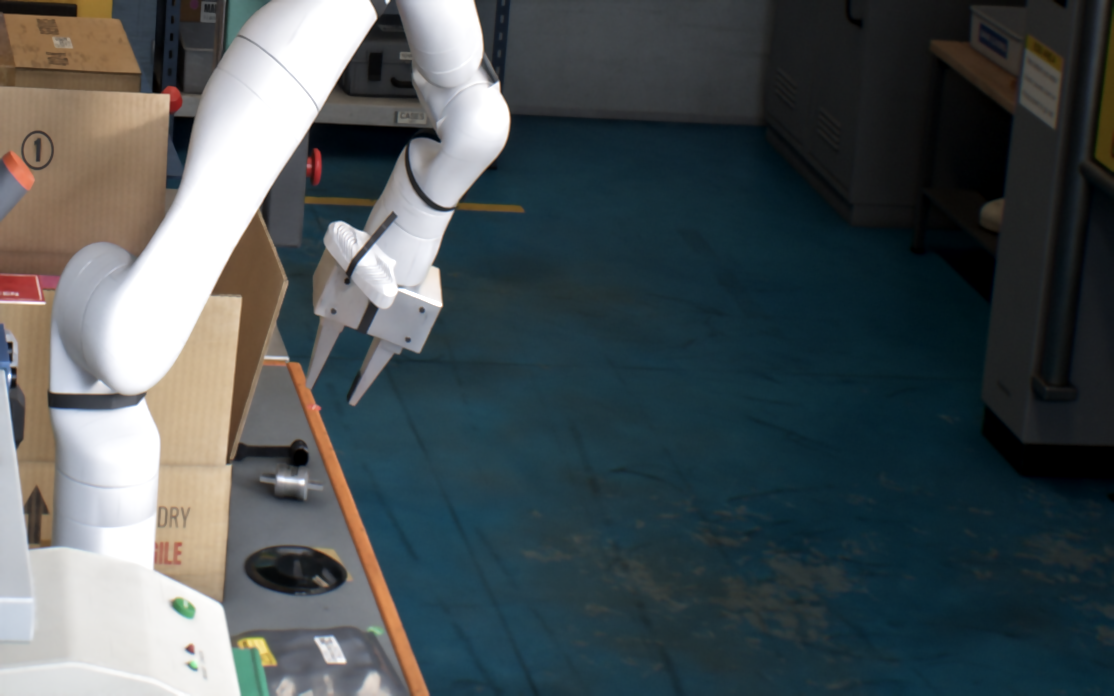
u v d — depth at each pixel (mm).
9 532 1561
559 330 6085
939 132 6923
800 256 6693
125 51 3873
